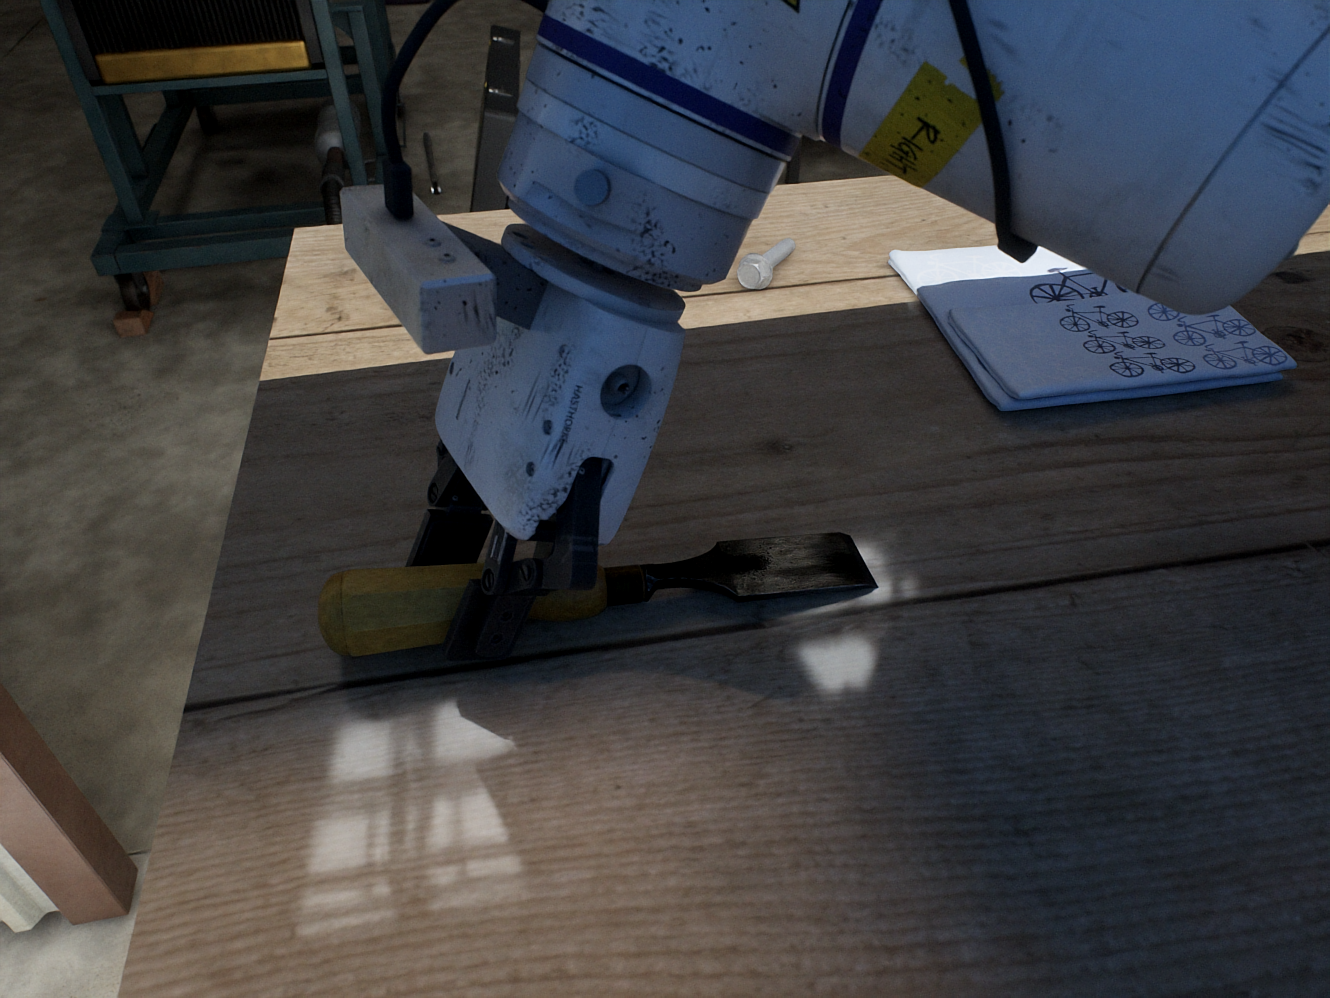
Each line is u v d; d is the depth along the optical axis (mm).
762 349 628
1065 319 625
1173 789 383
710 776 389
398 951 338
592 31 306
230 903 351
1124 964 332
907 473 531
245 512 512
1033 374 572
